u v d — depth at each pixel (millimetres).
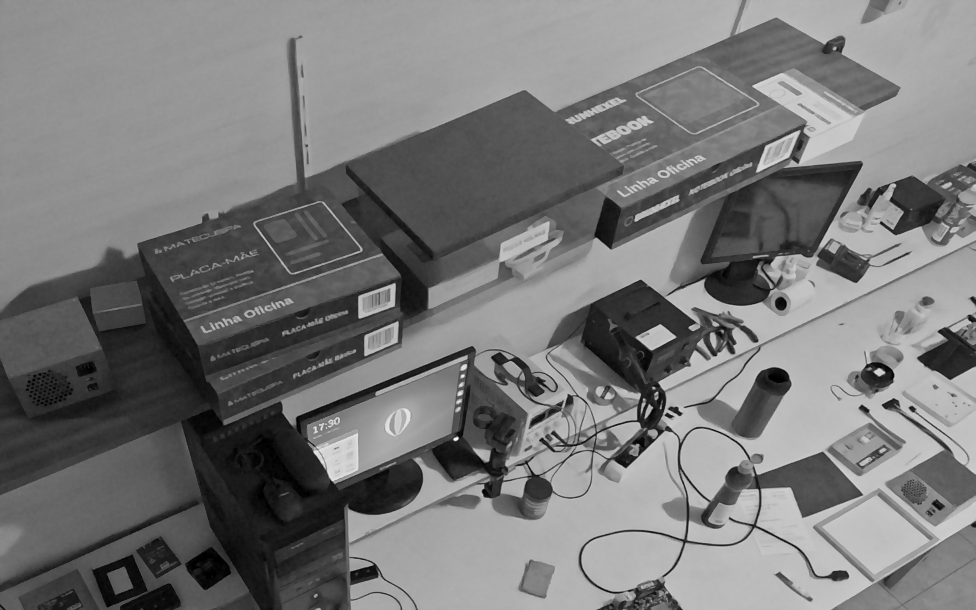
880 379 2388
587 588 2076
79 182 1323
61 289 1447
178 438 1876
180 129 1343
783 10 1847
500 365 2058
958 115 2587
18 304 1427
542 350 2372
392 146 1398
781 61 1743
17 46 1138
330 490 1527
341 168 1558
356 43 1388
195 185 1430
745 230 2236
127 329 1421
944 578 3010
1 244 1333
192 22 1231
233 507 1577
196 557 1925
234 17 1256
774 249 2307
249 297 1245
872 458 2287
